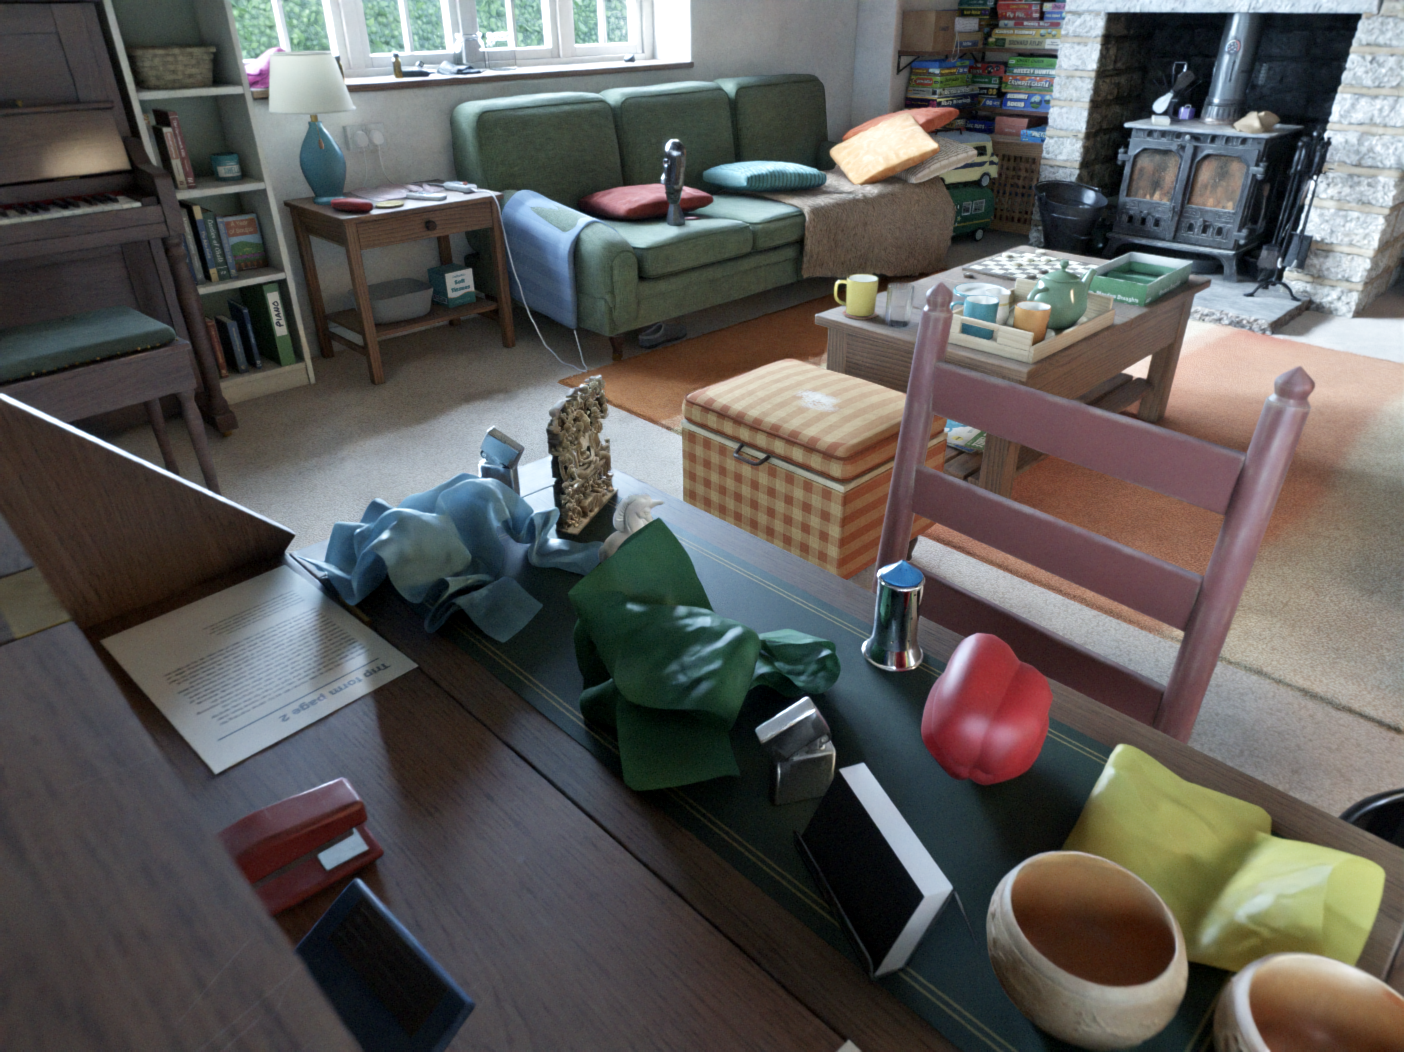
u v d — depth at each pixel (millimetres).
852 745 611
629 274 3260
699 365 3440
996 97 5313
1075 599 2099
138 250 2781
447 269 3538
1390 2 3475
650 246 3315
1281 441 765
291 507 2513
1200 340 3650
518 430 2952
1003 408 957
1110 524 2386
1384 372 3330
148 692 661
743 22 4512
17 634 291
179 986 187
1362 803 1188
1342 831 546
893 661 674
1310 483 2579
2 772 239
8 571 323
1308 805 564
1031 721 545
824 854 515
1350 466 2667
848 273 4146
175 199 2562
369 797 574
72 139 2499
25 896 206
